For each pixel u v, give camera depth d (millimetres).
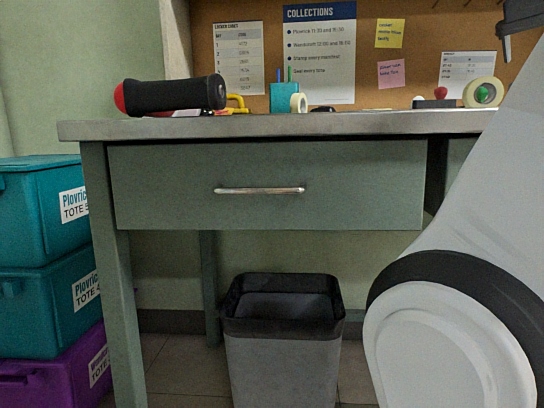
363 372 1043
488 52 939
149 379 1038
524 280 215
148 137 464
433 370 219
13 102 1136
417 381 229
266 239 1154
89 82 1096
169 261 1208
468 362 201
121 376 592
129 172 494
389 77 978
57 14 1060
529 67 188
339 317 726
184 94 447
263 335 739
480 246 231
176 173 488
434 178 514
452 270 231
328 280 941
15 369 766
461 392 207
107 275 551
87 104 1113
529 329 201
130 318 583
